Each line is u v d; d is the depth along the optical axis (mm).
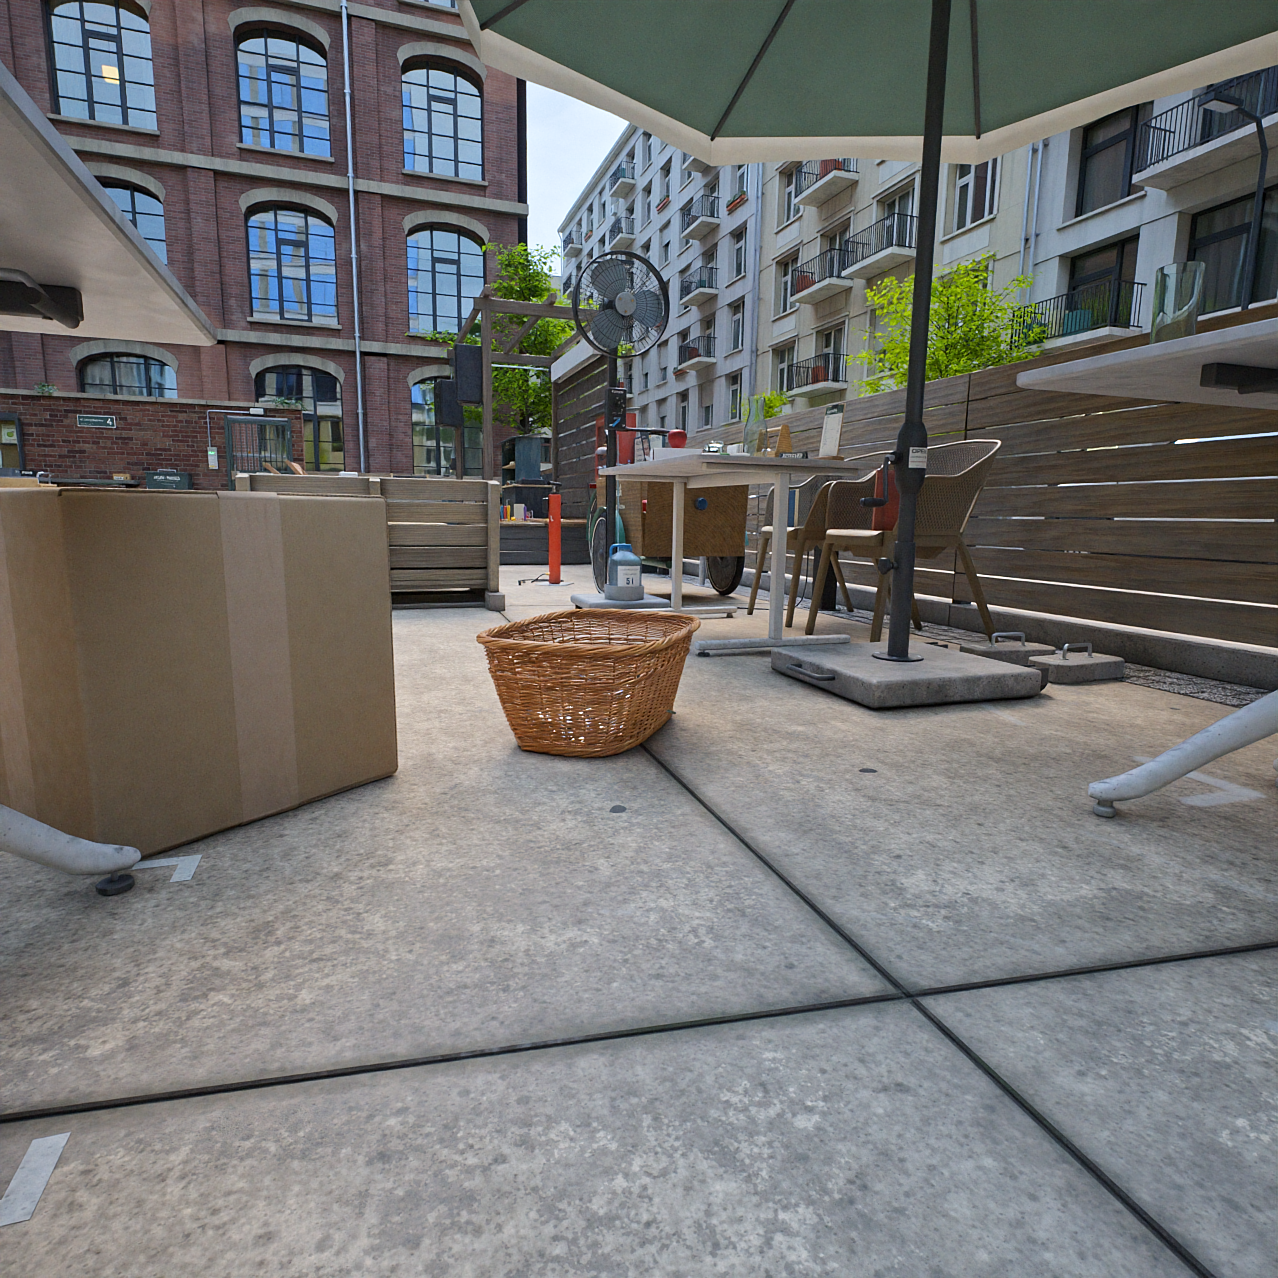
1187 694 2277
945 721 1943
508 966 863
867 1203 572
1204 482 2522
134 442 12389
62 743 1067
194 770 1151
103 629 1032
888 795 1417
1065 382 1259
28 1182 577
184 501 1103
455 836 1207
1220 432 2469
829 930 950
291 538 1246
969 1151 621
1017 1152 620
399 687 2220
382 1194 573
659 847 1179
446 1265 520
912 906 1012
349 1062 709
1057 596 3077
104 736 1045
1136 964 893
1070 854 1178
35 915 955
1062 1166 608
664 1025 769
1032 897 1041
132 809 1084
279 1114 647
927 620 3781
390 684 1442
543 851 1159
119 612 1046
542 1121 644
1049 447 3086
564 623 1999
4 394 11745
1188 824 1303
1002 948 916
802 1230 549
